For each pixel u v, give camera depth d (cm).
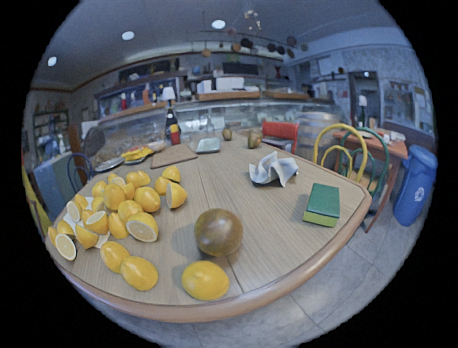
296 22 186.4
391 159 37.0
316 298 23.6
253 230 20.2
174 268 12.6
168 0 102.1
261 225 21.1
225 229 13.3
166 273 11.4
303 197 26.4
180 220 23.5
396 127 96.7
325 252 11.7
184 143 94.9
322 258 11.0
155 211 25.7
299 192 28.5
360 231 54.4
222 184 37.0
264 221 21.9
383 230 36.0
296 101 232.6
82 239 7.9
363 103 77.5
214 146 75.7
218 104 186.8
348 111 249.8
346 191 23.4
